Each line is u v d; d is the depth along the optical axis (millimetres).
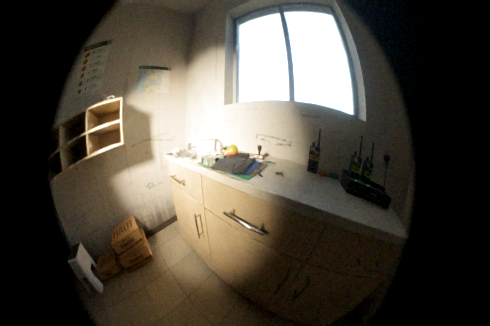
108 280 300
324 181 353
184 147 1334
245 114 745
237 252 481
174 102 1057
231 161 441
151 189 1043
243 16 516
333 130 403
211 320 459
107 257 429
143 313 310
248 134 774
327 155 463
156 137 990
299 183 339
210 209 528
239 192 382
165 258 870
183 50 874
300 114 513
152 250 902
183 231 974
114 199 649
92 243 321
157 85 812
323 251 219
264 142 713
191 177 575
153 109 872
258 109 674
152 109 862
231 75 818
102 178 510
